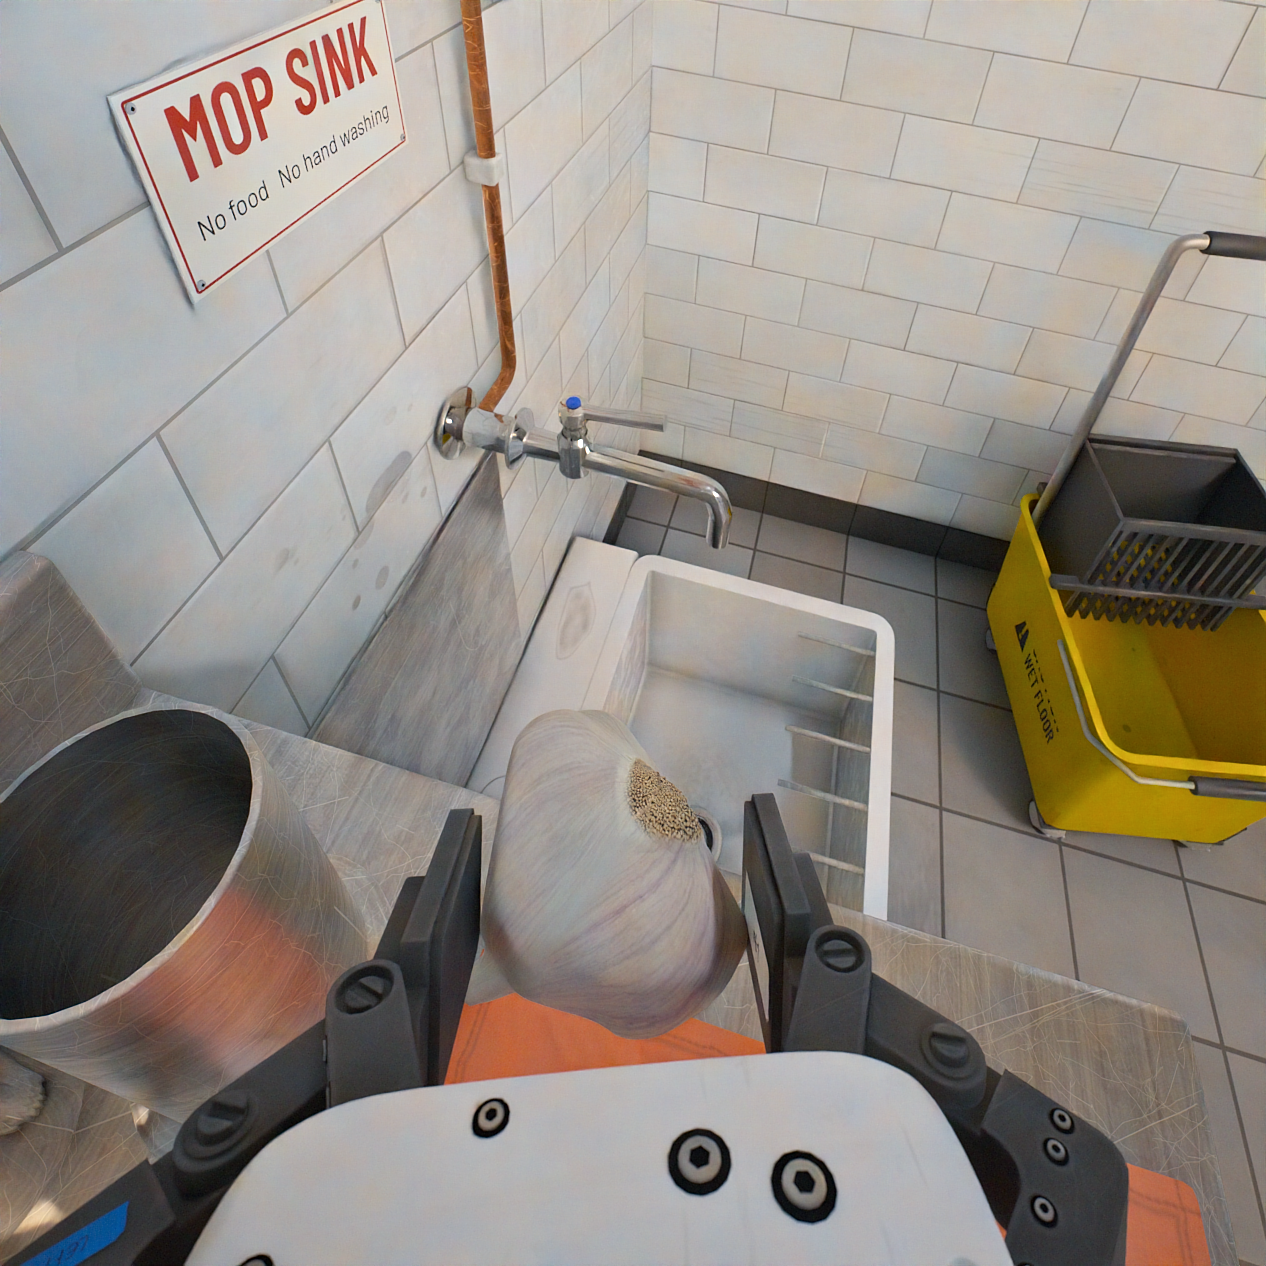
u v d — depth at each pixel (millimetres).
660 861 159
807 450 1512
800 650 1193
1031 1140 110
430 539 694
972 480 1457
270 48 383
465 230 644
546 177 801
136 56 321
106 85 311
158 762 228
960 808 1224
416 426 626
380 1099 100
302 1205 86
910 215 1169
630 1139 94
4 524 304
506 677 979
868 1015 128
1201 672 1235
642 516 1615
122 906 241
